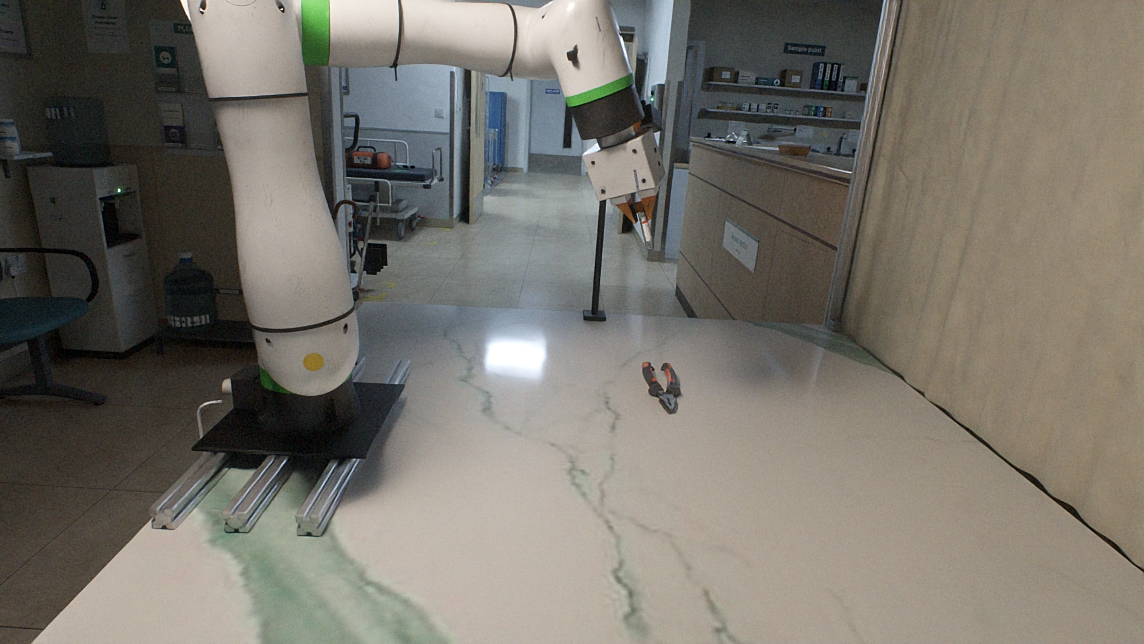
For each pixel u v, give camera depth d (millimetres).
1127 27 884
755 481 976
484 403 1173
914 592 758
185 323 3125
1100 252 925
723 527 860
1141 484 838
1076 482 951
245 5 624
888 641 682
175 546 751
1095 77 943
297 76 683
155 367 3030
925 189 1374
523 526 836
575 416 1147
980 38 1219
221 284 3345
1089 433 930
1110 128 907
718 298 3541
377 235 6282
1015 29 1124
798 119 7673
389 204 5976
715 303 3604
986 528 892
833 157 2828
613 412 1172
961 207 1250
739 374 1387
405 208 6543
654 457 1027
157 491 2104
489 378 1282
